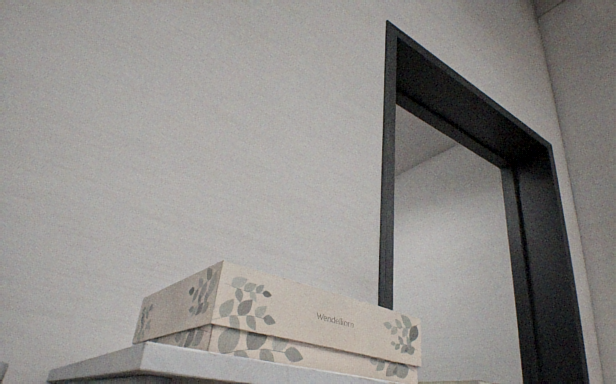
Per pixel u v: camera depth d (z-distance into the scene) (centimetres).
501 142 212.3
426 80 178.7
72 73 84.2
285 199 106.5
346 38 142.0
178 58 100.3
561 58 247.5
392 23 160.8
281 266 99.8
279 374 34.3
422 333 264.6
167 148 91.7
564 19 254.0
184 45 102.4
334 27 139.9
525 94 219.7
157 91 94.4
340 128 126.8
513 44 231.4
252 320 44.0
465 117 197.6
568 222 203.9
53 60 82.6
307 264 104.5
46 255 72.3
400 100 190.5
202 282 46.0
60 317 70.8
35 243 71.8
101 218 79.5
